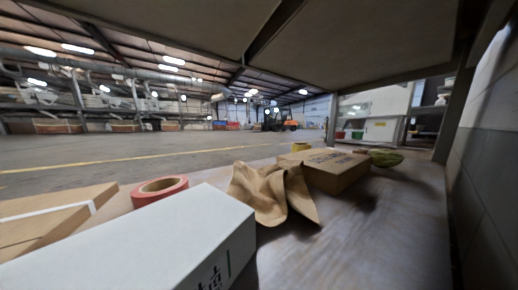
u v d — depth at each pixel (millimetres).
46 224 172
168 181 319
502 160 213
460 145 623
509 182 179
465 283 219
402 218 214
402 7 257
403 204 252
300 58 444
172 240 108
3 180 722
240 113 24576
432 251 157
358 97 1982
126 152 1534
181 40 347
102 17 273
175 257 94
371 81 710
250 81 14459
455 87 484
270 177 279
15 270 86
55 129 7382
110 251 99
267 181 286
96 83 8500
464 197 351
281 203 223
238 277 132
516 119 211
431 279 128
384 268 139
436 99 2591
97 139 3461
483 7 346
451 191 533
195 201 165
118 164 1023
